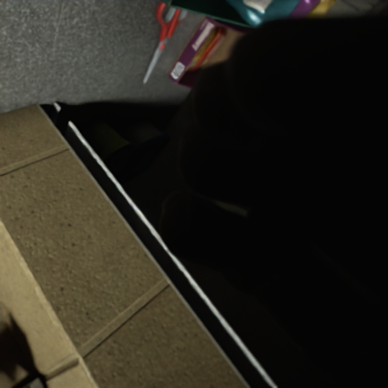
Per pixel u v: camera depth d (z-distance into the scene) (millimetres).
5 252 407
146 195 1062
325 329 61
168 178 1136
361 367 57
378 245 53
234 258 67
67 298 365
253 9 419
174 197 74
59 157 479
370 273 55
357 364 58
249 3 416
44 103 540
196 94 52
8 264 414
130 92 695
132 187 1064
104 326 359
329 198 58
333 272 67
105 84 610
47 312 356
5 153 455
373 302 1082
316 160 51
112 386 328
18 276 397
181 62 701
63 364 387
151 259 426
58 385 414
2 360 674
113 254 413
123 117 770
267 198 61
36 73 473
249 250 67
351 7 1771
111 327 361
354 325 60
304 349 65
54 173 460
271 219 67
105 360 340
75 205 439
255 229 69
